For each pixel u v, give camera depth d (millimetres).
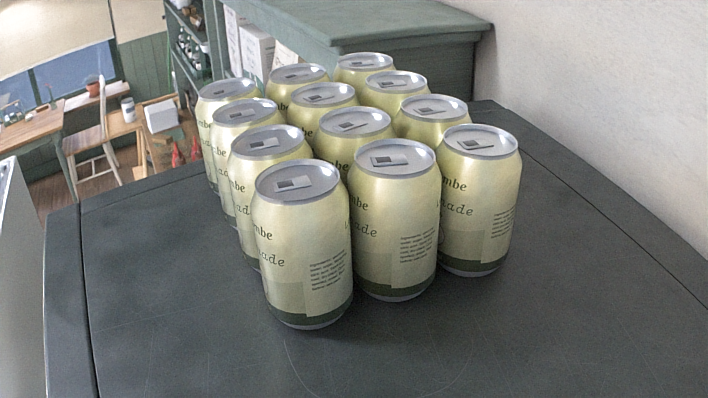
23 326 725
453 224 428
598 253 497
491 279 470
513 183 402
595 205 549
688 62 444
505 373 407
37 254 915
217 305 451
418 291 441
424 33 658
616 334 433
